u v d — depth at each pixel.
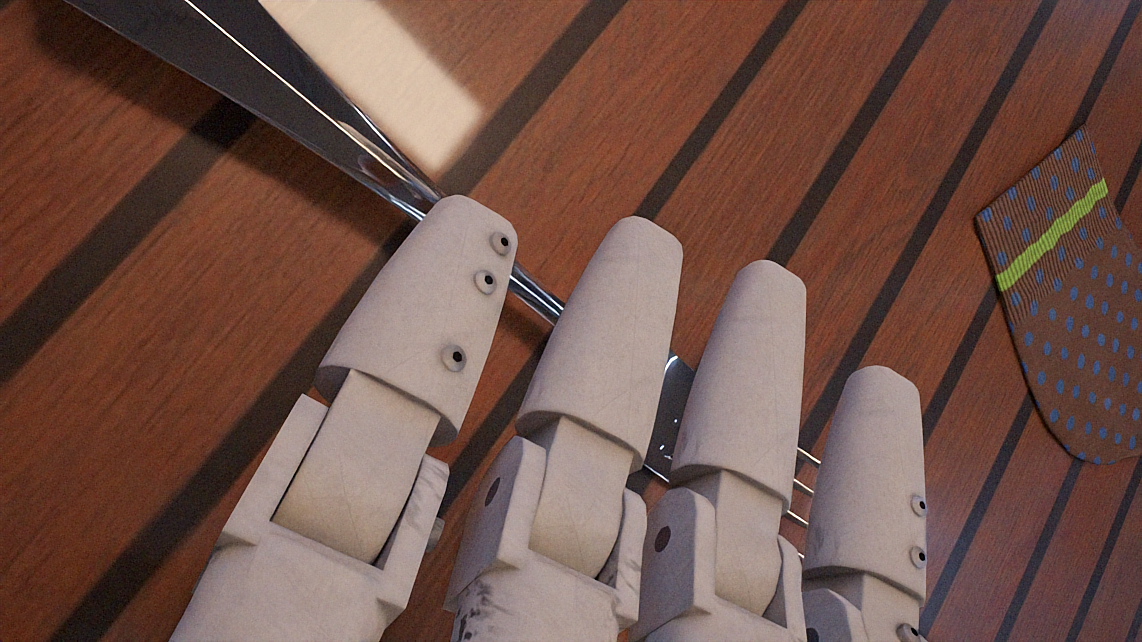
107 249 0.130
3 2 0.123
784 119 0.204
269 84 0.128
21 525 0.125
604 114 0.177
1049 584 0.266
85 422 0.129
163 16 0.120
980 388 0.245
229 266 0.140
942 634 0.238
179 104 0.135
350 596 0.051
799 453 0.190
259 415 0.142
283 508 0.056
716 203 0.193
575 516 0.067
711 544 0.073
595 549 0.067
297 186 0.145
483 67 0.163
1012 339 0.254
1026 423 0.258
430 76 0.157
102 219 0.130
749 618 0.069
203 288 0.138
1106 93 0.281
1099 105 0.279
